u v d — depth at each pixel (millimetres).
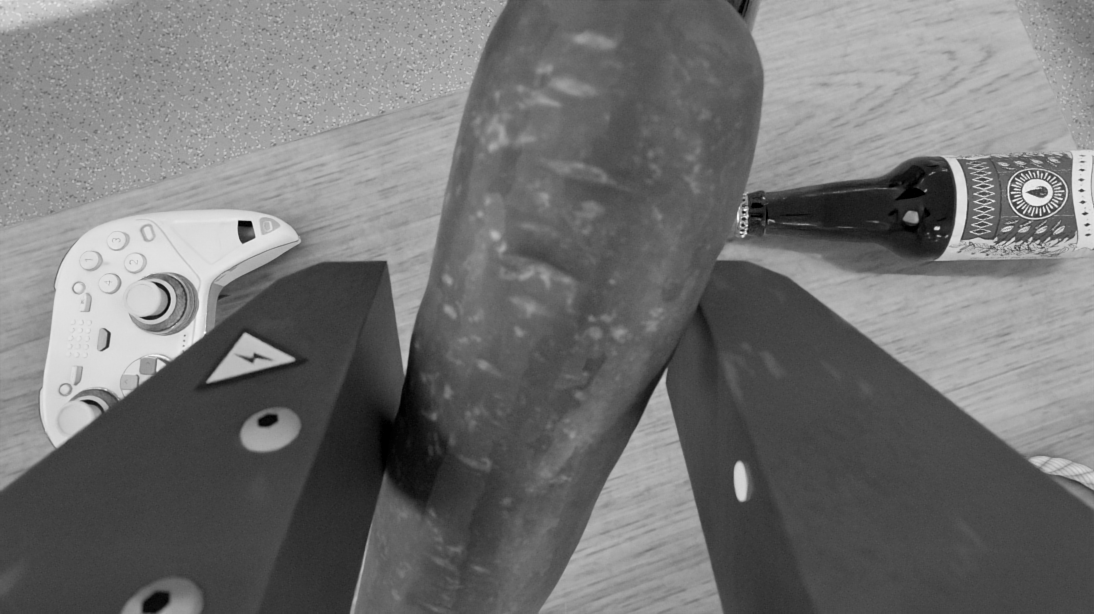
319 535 69
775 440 70
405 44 1206
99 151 1171
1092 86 1221
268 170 411
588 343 78
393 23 1210
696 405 94
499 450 84
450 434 86
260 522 61
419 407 90
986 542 60
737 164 78
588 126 71
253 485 65
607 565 386
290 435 70
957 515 63
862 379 79
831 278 410
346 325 87
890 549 59
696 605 384
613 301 77
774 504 63
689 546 388
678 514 391
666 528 389
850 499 64
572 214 73
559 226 74
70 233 404
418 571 93
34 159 1167
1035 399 403
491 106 77
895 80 426
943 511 63
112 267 347
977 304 409
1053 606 55
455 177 83
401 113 418
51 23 1198
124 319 343
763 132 421
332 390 76
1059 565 58
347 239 407
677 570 387
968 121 424
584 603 383
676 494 392
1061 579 57
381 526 99
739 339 85
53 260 402
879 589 56
